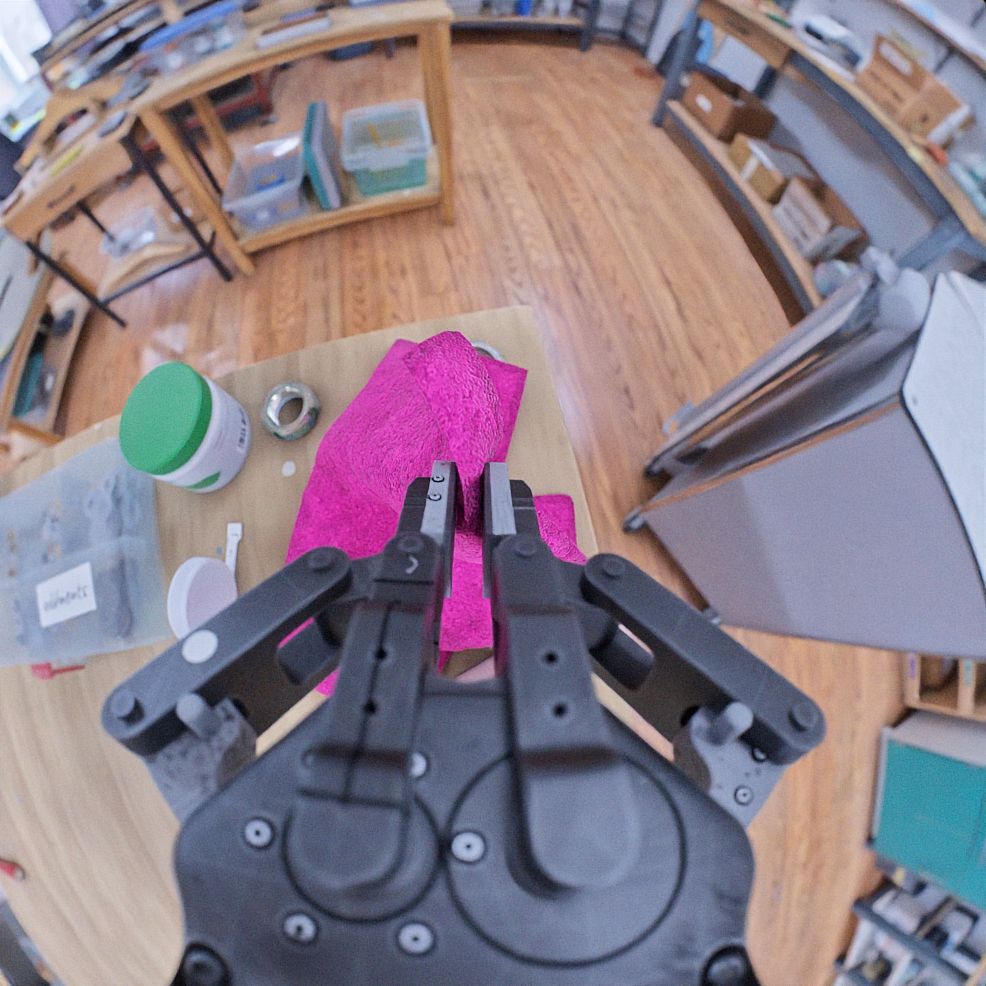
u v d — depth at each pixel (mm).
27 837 144
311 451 235
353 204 1096
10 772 160
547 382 249
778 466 500
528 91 1534
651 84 1664
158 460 168
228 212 1184
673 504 844
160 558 217
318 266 1234
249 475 230
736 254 1347
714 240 1353
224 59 464
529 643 59
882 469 336
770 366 515
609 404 1177
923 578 335
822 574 532
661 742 1002
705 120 1243
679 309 1262
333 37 506
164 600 213
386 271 1236
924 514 302
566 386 1181
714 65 1344
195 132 1420
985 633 250
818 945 770
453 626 198
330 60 1623
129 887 157
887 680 1047
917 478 293
